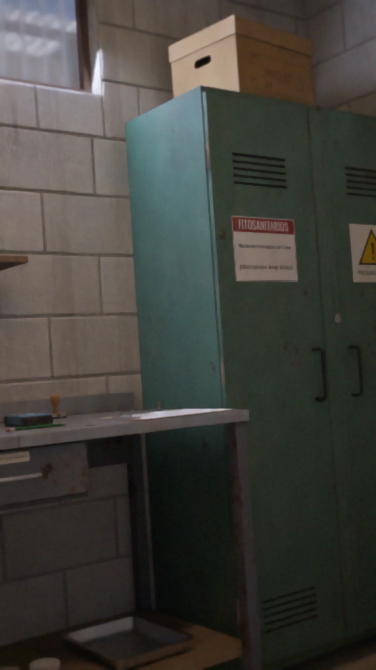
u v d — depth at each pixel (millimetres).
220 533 2553
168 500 2767
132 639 2477
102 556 2748
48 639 2535
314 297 2764
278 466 2619
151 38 3013
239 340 2562
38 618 2600
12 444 1942
